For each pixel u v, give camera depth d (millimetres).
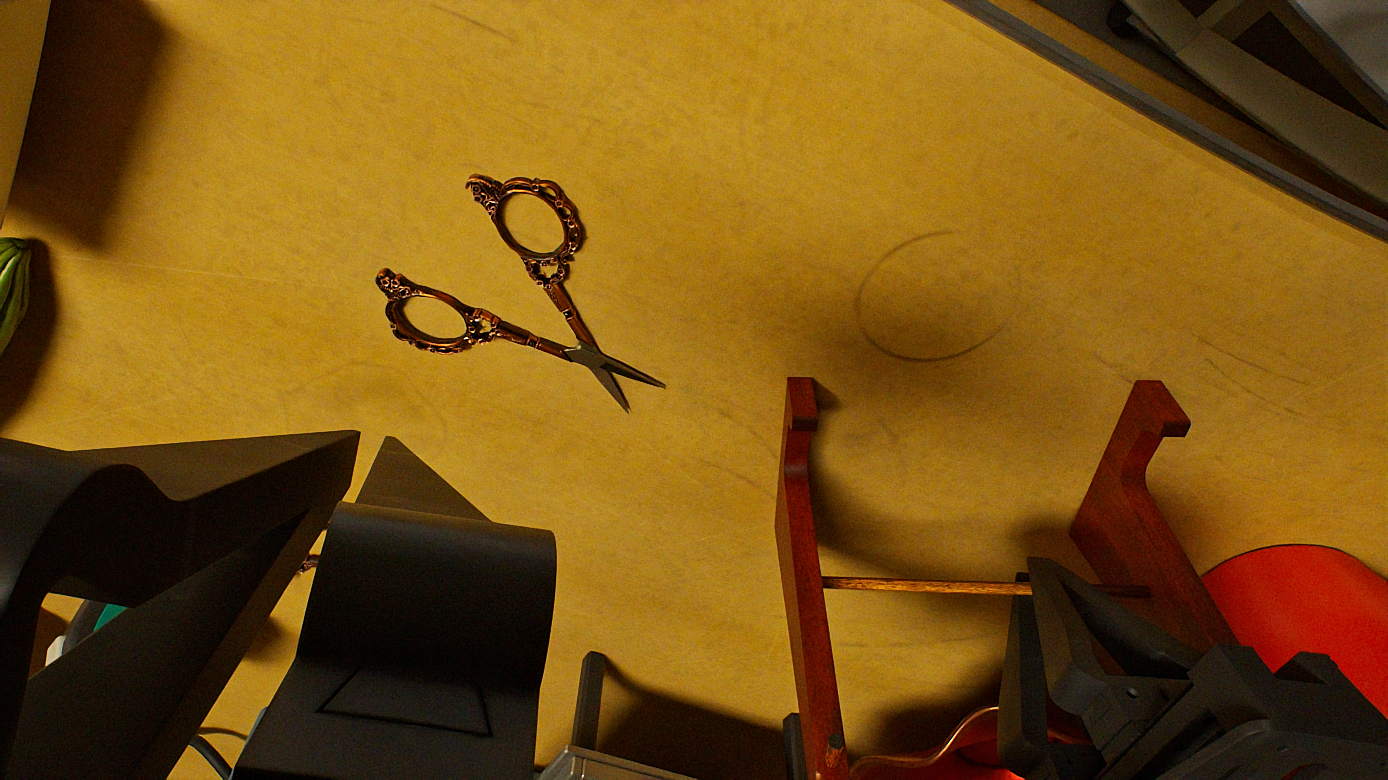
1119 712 264
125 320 351
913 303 331
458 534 72
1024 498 400
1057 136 286
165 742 94
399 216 314
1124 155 289
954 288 326
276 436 119
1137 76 949
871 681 507
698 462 393
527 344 344
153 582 81
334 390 372
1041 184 297
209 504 89
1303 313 328
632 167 298
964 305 331
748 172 297
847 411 369
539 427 382
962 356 347
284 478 108
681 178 300
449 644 67
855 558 434
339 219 316
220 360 363
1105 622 311
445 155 298
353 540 68
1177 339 338
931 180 297
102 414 386
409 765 57
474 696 65
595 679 484
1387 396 352
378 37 273
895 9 261
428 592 68
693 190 302
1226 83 849
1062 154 290
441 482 113
